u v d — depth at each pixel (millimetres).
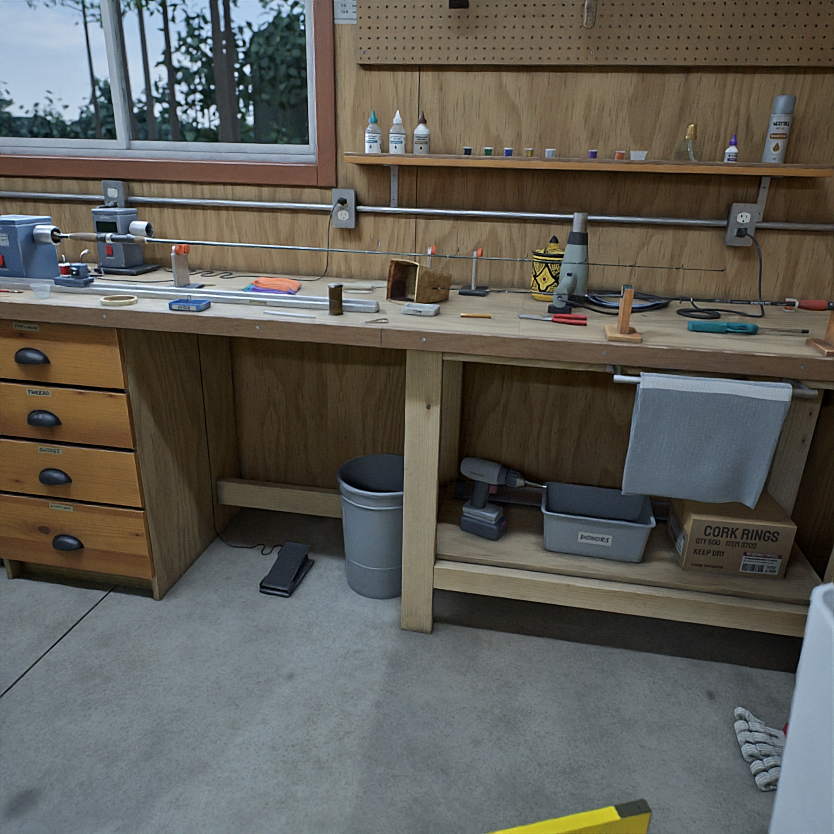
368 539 1881
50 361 1681
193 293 1687
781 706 1612
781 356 1329
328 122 1925
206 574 2061
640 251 1908
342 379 2223
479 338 1429
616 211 1882
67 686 1607
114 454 1747
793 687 1674
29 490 1845
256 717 1534
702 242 1870
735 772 1429
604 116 1803
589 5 1612
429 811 1322
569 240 1699
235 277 2044
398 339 1463
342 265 2084
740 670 1726
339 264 2084
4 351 1695
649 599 1661
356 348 2174
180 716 1530
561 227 1924
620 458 2143
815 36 1633
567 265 1708
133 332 1683
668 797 1367
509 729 1522
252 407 2324
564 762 1441
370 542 1884
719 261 1880
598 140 1826
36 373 1701
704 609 1642
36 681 1620
